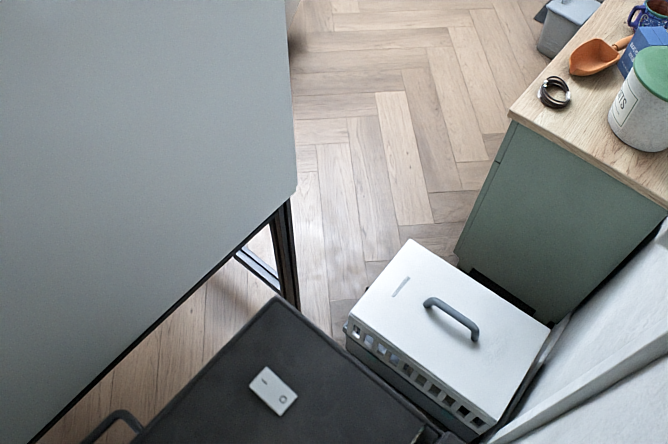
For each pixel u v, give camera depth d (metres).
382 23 2.489
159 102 0.617
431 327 1.353
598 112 1.156
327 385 0.452
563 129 1.126
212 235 0.892
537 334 1.346
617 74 1.227
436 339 1.336
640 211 1.108
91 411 1.512
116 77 0.545
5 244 0.547
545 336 1.344
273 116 0.832
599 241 1.252
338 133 2.111
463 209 1.917
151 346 1.623
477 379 1.282
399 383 1.501
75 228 0.622
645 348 0.632
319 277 1.759
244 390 0.449
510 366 1.300
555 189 1.239
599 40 1.224
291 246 1.252
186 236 0.829
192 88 0.648
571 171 1.170
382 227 1.871
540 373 1.411
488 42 2.427
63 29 0.463
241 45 0.675
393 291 1.406
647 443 0.500
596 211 1.196
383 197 1.942
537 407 1.003
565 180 1.199
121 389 1.550
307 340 0.473
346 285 1.744
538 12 2.555
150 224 0.737
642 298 0.902
